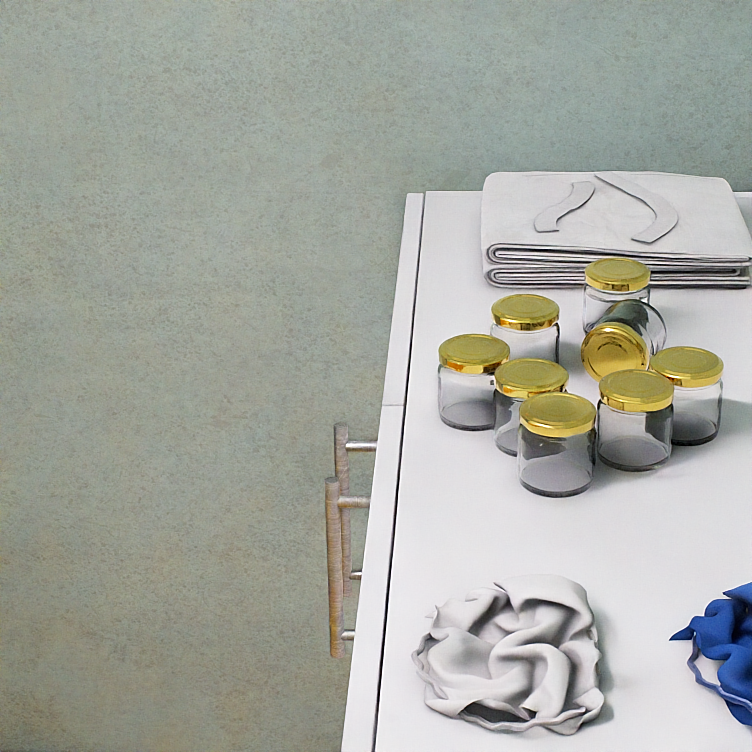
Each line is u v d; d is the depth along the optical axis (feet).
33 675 7.312
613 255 5.247
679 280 5.287
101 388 6.702
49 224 6.418
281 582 7.040
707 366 4.371
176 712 7.353
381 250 6.388
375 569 3.941
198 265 6.455
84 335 6.607
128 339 6.604
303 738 7.374
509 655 3.523
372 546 4.028
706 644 3.588
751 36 5.967
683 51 6.003
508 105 6.122
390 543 4.041
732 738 3.367
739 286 5.292
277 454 6.784
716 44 5.986
